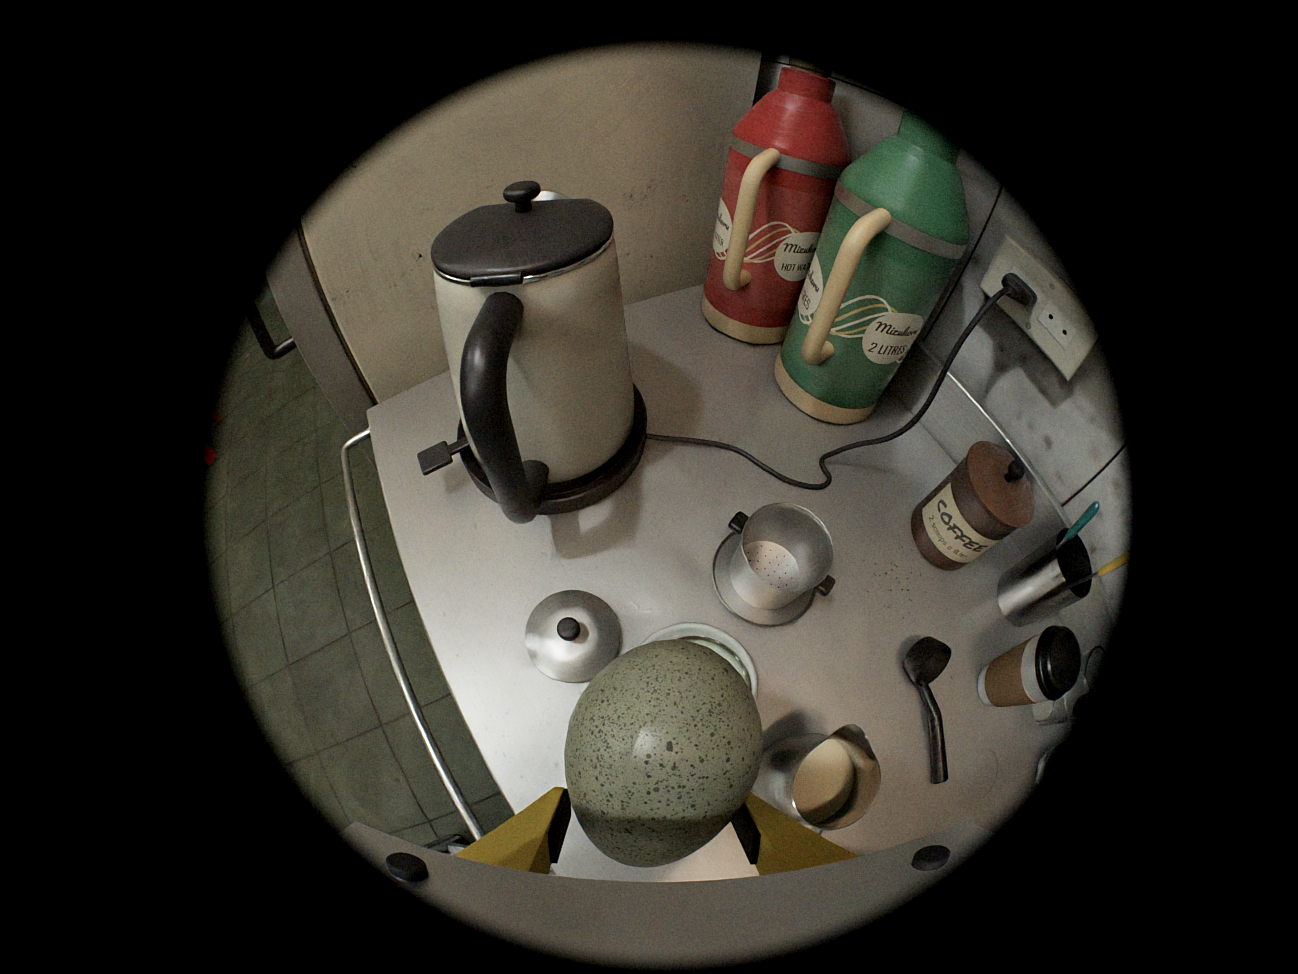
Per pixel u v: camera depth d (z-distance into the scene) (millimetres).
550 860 91
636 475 407
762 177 298
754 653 338
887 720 315
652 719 102
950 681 332
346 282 333
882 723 314
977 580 384
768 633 347
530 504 282
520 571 354
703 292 511
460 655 315
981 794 275
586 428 325
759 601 335
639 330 505
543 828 92
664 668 113
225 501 1205
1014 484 307
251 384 1521
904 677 333
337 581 1150
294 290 291
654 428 435
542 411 293
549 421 302
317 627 1066
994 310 335
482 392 196
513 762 281
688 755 98
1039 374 319
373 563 1193
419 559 349
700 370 480
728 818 104
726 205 386
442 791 910
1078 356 244
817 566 332
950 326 395
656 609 349
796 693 324
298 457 1344
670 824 95
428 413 424
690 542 380
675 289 622
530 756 285
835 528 399
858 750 244
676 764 97
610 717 106
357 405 463
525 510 279
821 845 83
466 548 359
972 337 376
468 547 359
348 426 476
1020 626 356
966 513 324
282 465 1319
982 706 320
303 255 271
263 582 1092
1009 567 394
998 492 301
